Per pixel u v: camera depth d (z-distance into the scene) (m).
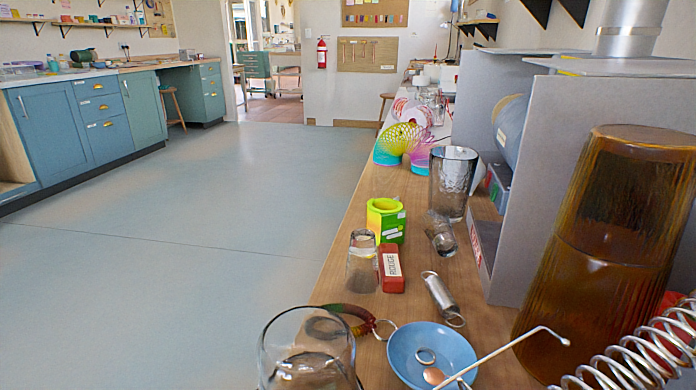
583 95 0.323
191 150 4.032
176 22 4.969
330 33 4.630
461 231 0.594
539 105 0.333
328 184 3.129
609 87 0.316
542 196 0.367
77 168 3.021
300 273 1.959
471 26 3.440
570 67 0.357
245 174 3.345
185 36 5.024
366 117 4.980
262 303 1.739
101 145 3.235
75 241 2.253
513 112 0.657
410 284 0.467
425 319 0.410
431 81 2.422
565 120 0.334
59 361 1.426
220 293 1.805
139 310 1.692
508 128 0.636
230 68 5.147
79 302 1.741
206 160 3.714
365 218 0.635
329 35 4.569
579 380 0.224
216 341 1.522
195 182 3.160
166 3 4.741
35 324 1.608
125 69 3.390
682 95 0.308
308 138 4.519
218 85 5.056
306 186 3.085
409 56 4.554
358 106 4.940
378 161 0.892
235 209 2.674
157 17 4.604
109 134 3.310
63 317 1.648
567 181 0.356
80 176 3.120
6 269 1.982
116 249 2.171
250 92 7.348
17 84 2.485
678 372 0.217
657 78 0.307
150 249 2.172
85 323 1.614
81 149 3.051
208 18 4.860
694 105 0.309
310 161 3.697
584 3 1.108
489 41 2.675
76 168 3.011
